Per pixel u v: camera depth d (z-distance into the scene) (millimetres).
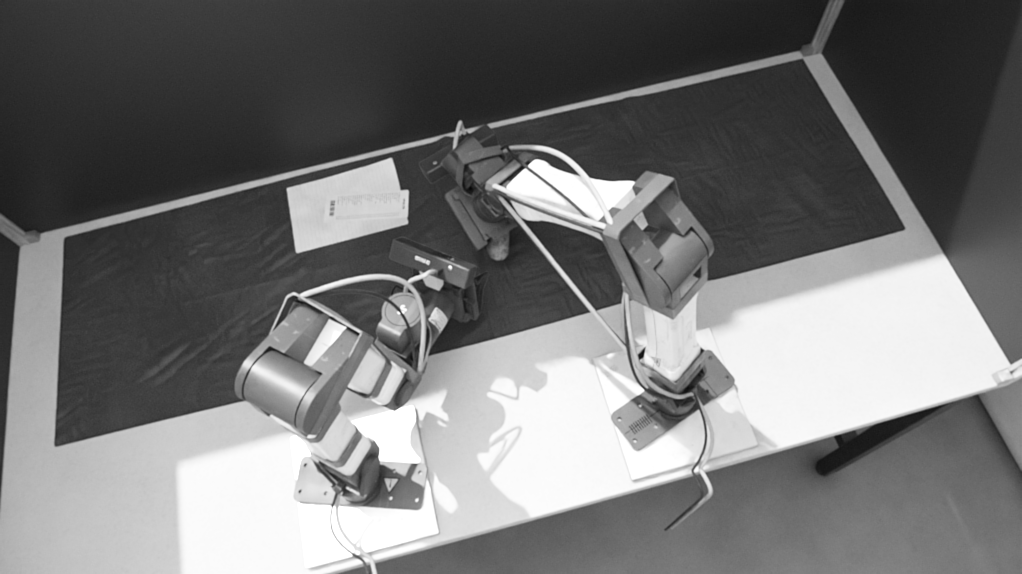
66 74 1027
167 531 1058
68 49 991
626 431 1066
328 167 1349
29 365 1196
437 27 1131
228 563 1033
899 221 1226
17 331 1227
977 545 1715
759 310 1166
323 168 1348
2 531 1071
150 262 1275
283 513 1061
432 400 1129
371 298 1216
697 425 1074
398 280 858
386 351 951
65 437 1134
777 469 1828
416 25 1117
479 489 1062
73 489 1095
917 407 1079
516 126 1366
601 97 1473
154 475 1098
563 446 1084
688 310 835
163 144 1202
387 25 1102
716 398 1091
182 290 1245
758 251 1215
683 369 941
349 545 1024
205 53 1060
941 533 1733
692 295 809
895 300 1160
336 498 976
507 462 1078
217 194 1336
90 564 1042
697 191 1276
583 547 1770
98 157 1189
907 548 1723
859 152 1295
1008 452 1811
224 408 1142
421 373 953
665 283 752
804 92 1365
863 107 1315
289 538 1044
